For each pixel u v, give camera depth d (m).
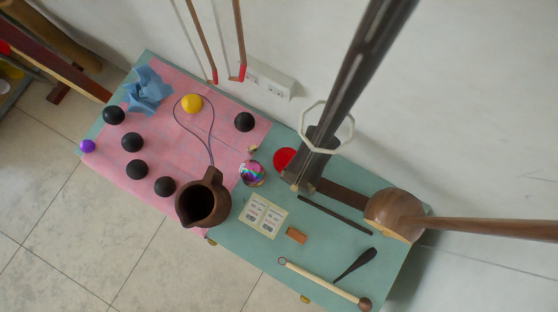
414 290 0.900
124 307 1.567
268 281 1.579
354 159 0.880
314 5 0.369
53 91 1.749
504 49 0.282
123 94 0.970
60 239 1.638
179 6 0.574
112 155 0.930
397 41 0.348
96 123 0.953
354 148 0.789
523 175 0.464
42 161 1.722
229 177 0.911
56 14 1.297
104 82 1.807
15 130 1.761
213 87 0.968
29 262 1.619
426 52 0.339
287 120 0.886
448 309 0.718
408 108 0.468
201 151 0.928
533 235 0.290
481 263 0.696
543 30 0.247
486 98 0.354
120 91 0.972
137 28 0.849
